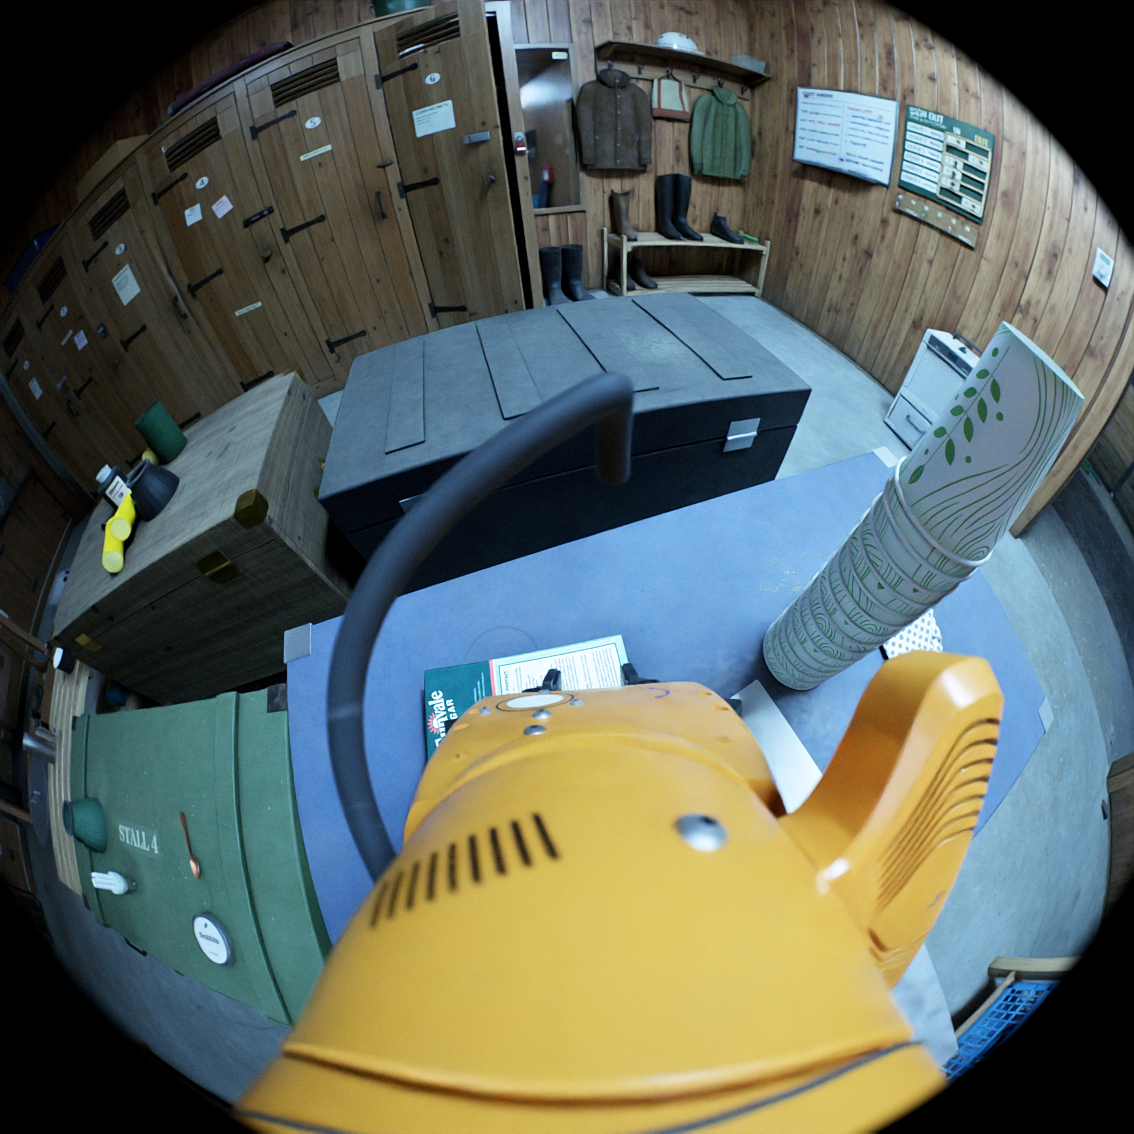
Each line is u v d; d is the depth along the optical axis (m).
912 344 1.331
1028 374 0.065
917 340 1.287
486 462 0.058
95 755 0.350
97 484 1.390
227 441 0.614
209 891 0.271
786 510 0.438
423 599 0.406
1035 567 0.958
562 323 0.791
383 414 0.645
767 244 1.936
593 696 0.136
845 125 0.773
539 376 0.662
